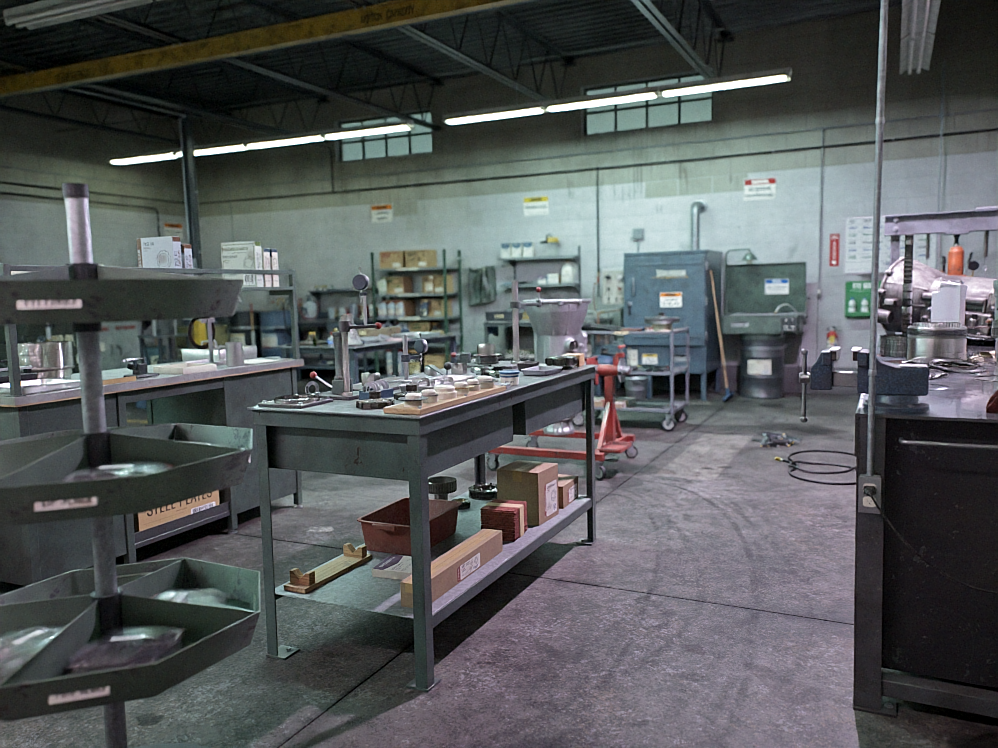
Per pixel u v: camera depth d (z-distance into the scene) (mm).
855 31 8753
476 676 2710
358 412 2622
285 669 2799
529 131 10475
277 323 11863
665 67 9647
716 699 2530
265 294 12664
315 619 3215
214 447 1931
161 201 12537
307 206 12135
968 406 2455
